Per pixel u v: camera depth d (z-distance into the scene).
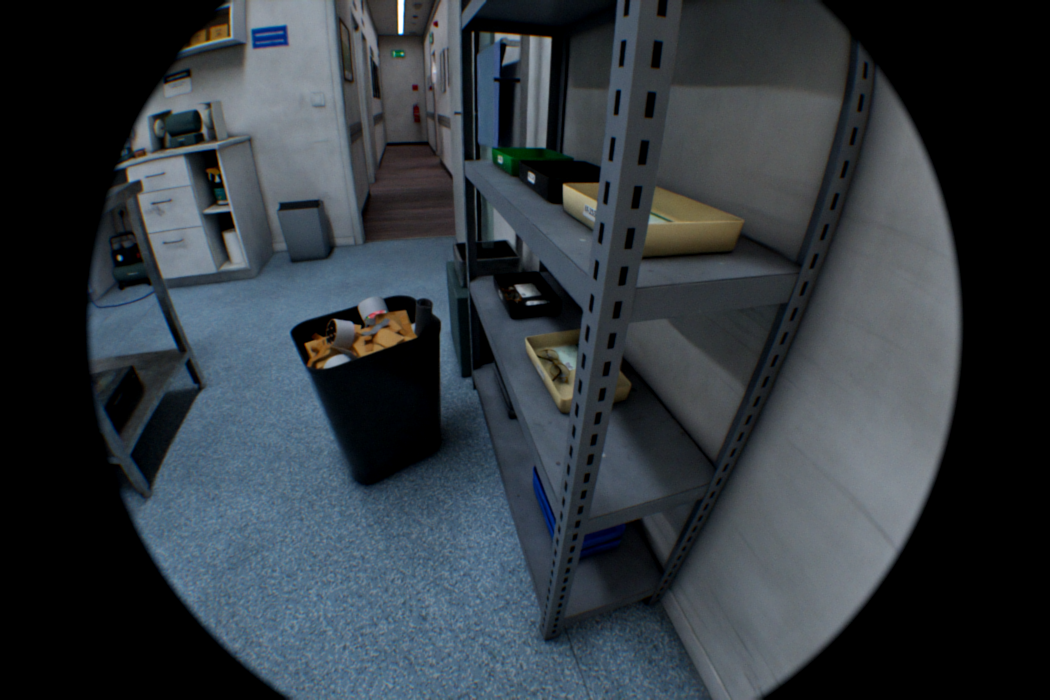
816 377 0.490
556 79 1.156
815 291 0.479
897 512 0.375
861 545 0.422
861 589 0.410
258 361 1.736
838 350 0.455
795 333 0.517
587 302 0.417
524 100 1.374
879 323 0.399
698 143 0.654
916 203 0.336
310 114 2.613
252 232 2.562
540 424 0.776
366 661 0.774
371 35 6.790
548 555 0.935
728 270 0.447
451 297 1.717
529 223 0.598
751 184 0.558
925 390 0.347
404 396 1.119
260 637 0.776
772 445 0.572
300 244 2.763
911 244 0.350
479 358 1.603
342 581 0.933
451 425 1.448
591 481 0.539
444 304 2.296
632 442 0.742
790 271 0.457
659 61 0.283
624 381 0.851
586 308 0.422
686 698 0.718
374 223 3.727
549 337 1.001
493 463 1.302
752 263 0.473
